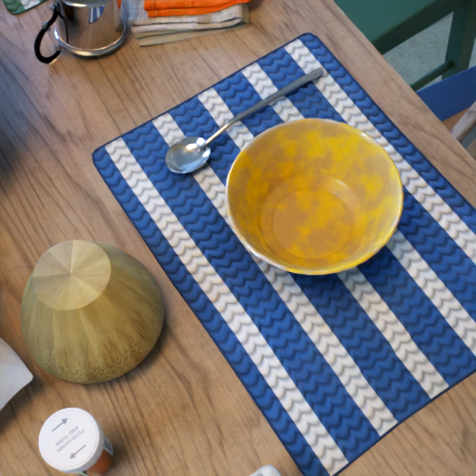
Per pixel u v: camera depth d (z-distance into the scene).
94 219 0.688
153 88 0.751
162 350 0.629
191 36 0.775
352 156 0.650
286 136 0.649
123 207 0.690
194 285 0.650
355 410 0.594
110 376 0.589
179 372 0.619
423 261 0.648
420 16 1.165
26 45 0.787
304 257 0.648
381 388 0.601
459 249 0.650
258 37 0.772
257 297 0.642
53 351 0.569
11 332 0.644
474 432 0.583
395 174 0.615
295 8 0.786
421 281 0.640
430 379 0.602
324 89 0.734
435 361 0.608
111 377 0.591
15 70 0.773
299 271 0.581
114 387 0.617
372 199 0.644
